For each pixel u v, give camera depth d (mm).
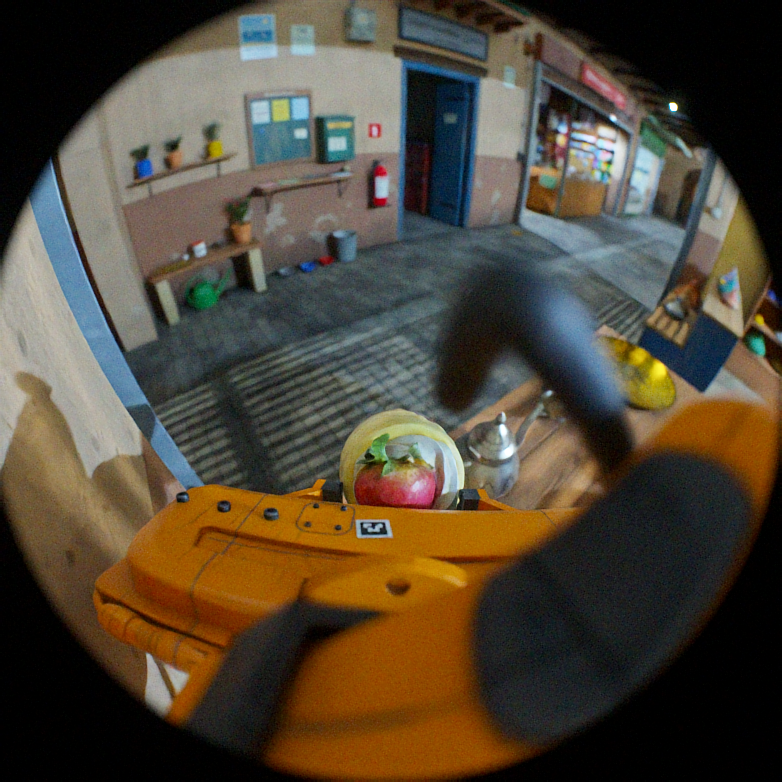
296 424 1681
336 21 1738
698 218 1876
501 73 2866
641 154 7648
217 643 65
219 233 2516
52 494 91
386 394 1848
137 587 74
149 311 2226
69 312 168
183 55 1357
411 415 203
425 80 3786
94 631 70
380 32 1980
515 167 4031
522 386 758
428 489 164
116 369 310
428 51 2320
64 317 158
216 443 1568
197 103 1697
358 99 2396
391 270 3085
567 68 3063
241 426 1662
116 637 56
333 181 2841
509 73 2909
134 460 218
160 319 2516
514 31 2472
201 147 1958
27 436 86
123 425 224
